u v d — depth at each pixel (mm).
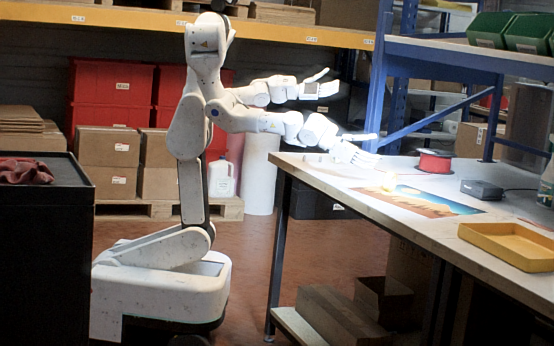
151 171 5031
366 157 2715
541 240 2159
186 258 3035
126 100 5252
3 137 4583
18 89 5548
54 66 5629
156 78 5407
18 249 1866
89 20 4583
